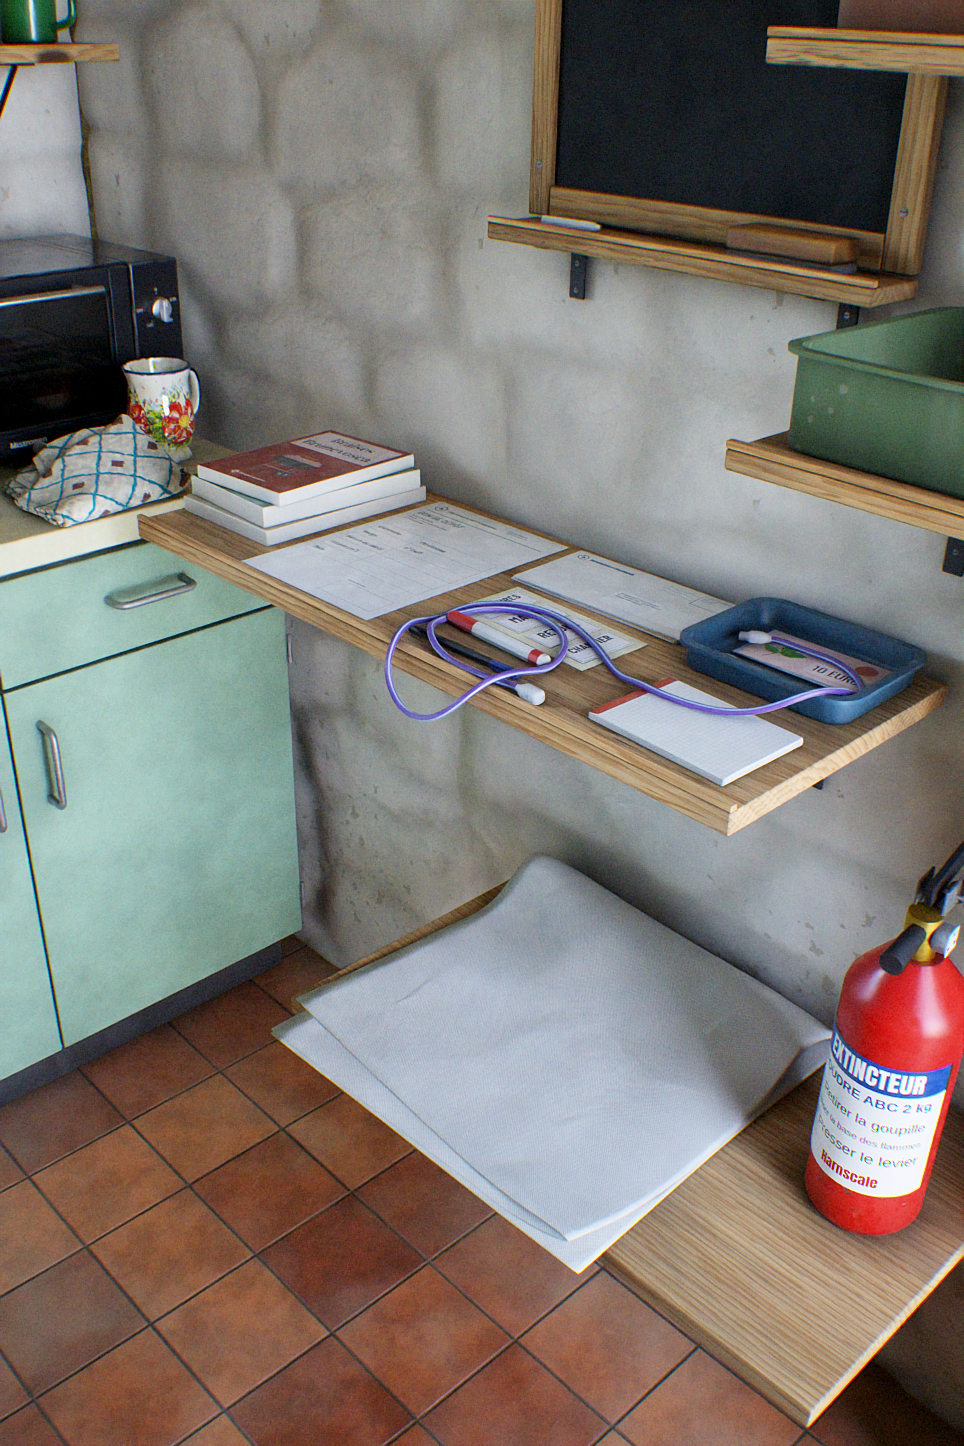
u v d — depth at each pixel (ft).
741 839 4.839
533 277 4.690
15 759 5.475
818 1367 3.568
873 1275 3.841
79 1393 5.031
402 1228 5.788
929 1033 3.562
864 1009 3.634
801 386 3.022
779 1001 4.693
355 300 5.450
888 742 4.226
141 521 5.077
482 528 5.055
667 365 4.424
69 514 5.139
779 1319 3.705
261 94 5.513
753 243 3.741
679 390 4.417
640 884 5.352
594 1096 4.454
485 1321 5.376
